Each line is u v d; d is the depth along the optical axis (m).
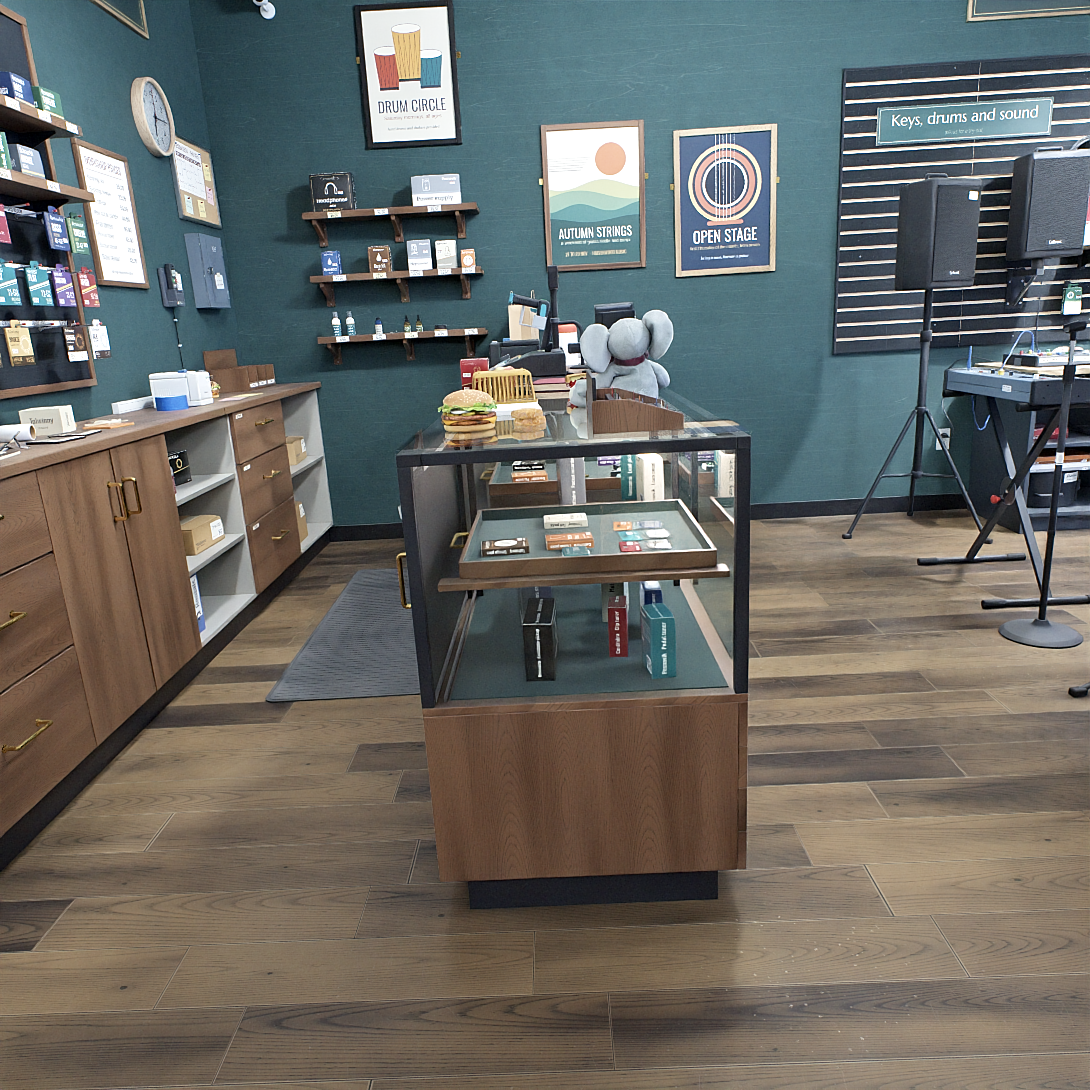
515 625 1.939
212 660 3.107
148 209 3.528
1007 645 2.829
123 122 3.355
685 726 1.553
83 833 2.048
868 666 2.729
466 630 1.934
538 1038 1.386
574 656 1.741
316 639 3.239
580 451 1.415
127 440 2.457
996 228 4.278
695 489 4.679
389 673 2.878
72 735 2.133
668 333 1.780
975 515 4.012
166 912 1.746
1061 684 2.526
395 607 3.559
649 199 4.273
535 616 1.640
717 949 1.557
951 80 4.096
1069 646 2.778
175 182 3.775
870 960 1.510
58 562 2.112
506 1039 1.388
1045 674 2.598
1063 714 2.347
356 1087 1.316
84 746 2.183
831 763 2.165
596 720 1.551
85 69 3.093
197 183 4.006
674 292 4.394
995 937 1.547
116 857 1.944
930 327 4.413
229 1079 1.343
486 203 4.284
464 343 4.474
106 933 1.694
